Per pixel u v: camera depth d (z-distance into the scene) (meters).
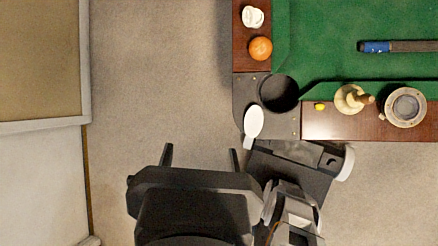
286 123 0.695
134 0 1.633
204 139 1.602
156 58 1.630
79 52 1.661
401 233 1.380
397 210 1.376
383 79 0.669
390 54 0.659
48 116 1.428
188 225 0.162
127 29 1.661
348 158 1.241
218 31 1.525
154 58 1.633
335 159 1.234
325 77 0.703
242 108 0.719
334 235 1.468
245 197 0.203
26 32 1.275
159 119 1.661
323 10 0.689
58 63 1.492
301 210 0.836
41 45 1.369
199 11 1.541
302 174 1.318
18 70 1.239
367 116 0.647
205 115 1.587
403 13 0.643
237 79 0.715
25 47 1.273
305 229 0.786
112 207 1.806
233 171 0.240
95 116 1.773
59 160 1.602
